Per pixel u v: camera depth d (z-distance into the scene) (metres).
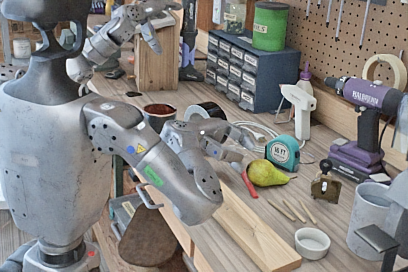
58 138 0.718
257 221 0.799
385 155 1.083
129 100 1.359
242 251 0.750
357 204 0.743
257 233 0.768
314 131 1.225
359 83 0.947
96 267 0.922
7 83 0.787
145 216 1.815
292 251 0.730
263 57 1.264
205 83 1.550
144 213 1.833
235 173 0.989
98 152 0.780
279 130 1.218
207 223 0.815
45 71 0.740
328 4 1.201
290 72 1.329
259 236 0.760
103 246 1.825
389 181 0.881
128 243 1.656
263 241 0.749
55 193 0.761
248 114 1.311
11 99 0.748
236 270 0.707
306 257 0.743
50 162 0.739
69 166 0.735
